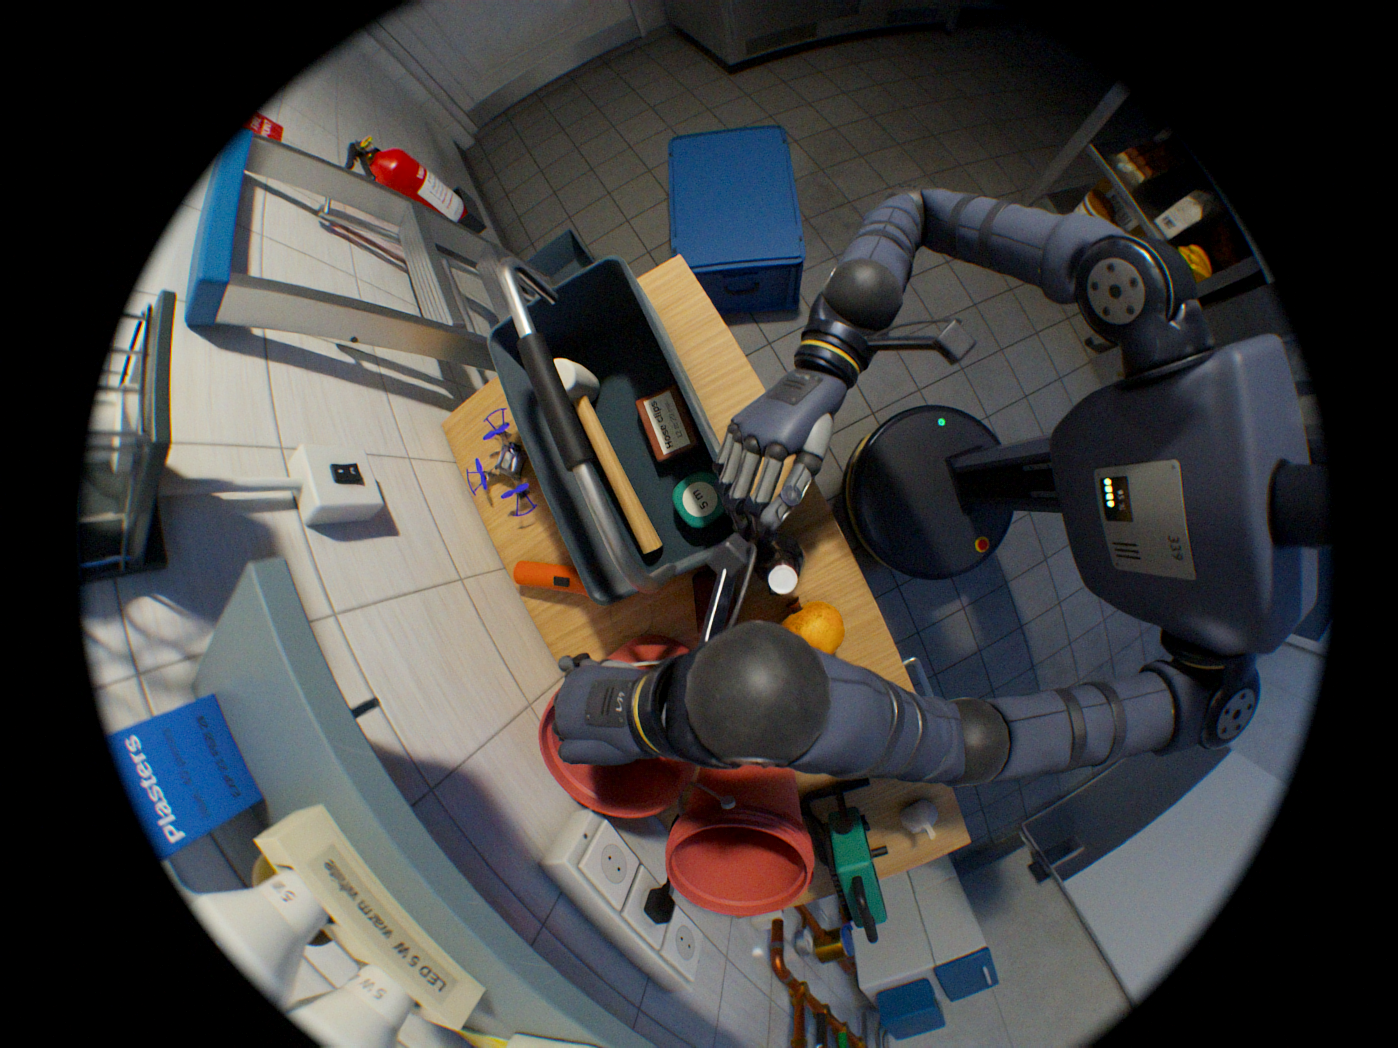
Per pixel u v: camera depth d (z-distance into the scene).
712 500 0.501
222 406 0.237
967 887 1.309
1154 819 0.904
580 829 0.418
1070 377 1.177
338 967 0.138
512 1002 0.131
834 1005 0.712
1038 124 0.980
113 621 0.104
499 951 0.127
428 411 0.579
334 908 0.100
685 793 0.607
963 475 1.008
